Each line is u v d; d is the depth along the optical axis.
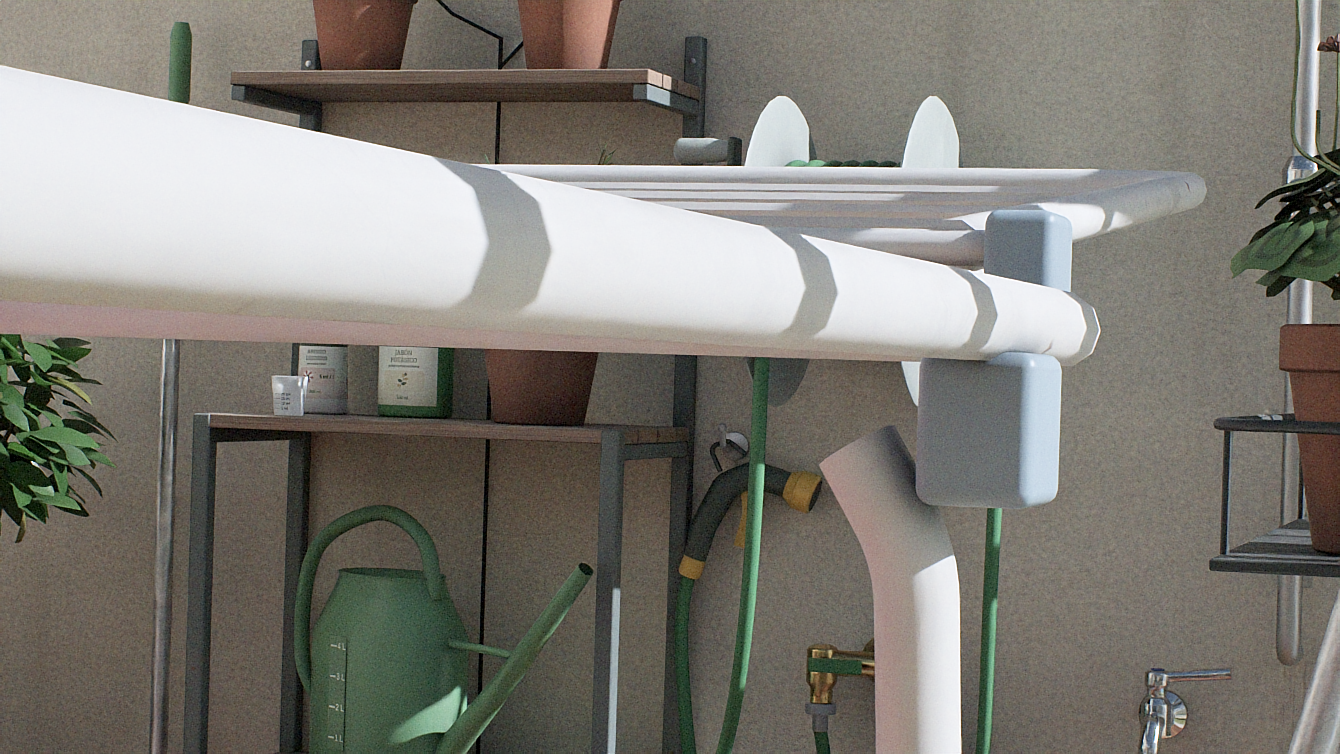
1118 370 3.047
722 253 0.313
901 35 3.129
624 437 2.962
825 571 3.151
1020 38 3.085
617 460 2.947
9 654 3.491
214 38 3.407
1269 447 2.993
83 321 0.663
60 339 3.251
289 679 3.341
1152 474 3.033
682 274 0.297
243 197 0.199
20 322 0.669
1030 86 3.081
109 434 3.186
